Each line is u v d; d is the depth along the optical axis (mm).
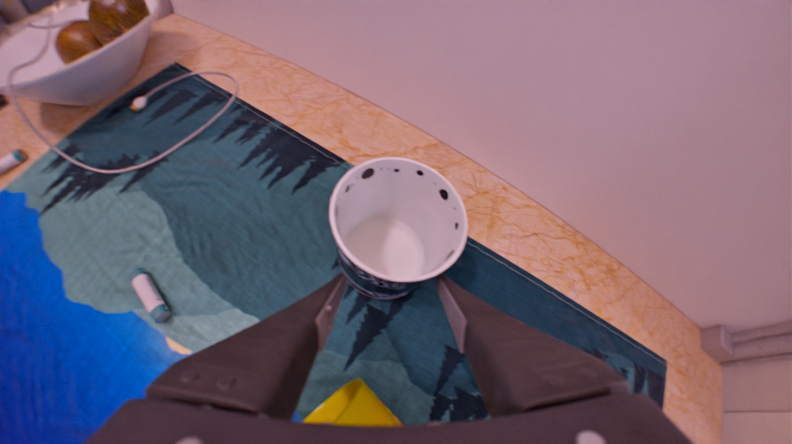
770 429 188
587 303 269
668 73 147
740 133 139
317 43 286
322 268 219
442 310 228
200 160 232
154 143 226
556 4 157
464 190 295
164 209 202
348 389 170
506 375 71
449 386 200
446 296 148
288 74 317
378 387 188
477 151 306
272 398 60
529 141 262
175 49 297
